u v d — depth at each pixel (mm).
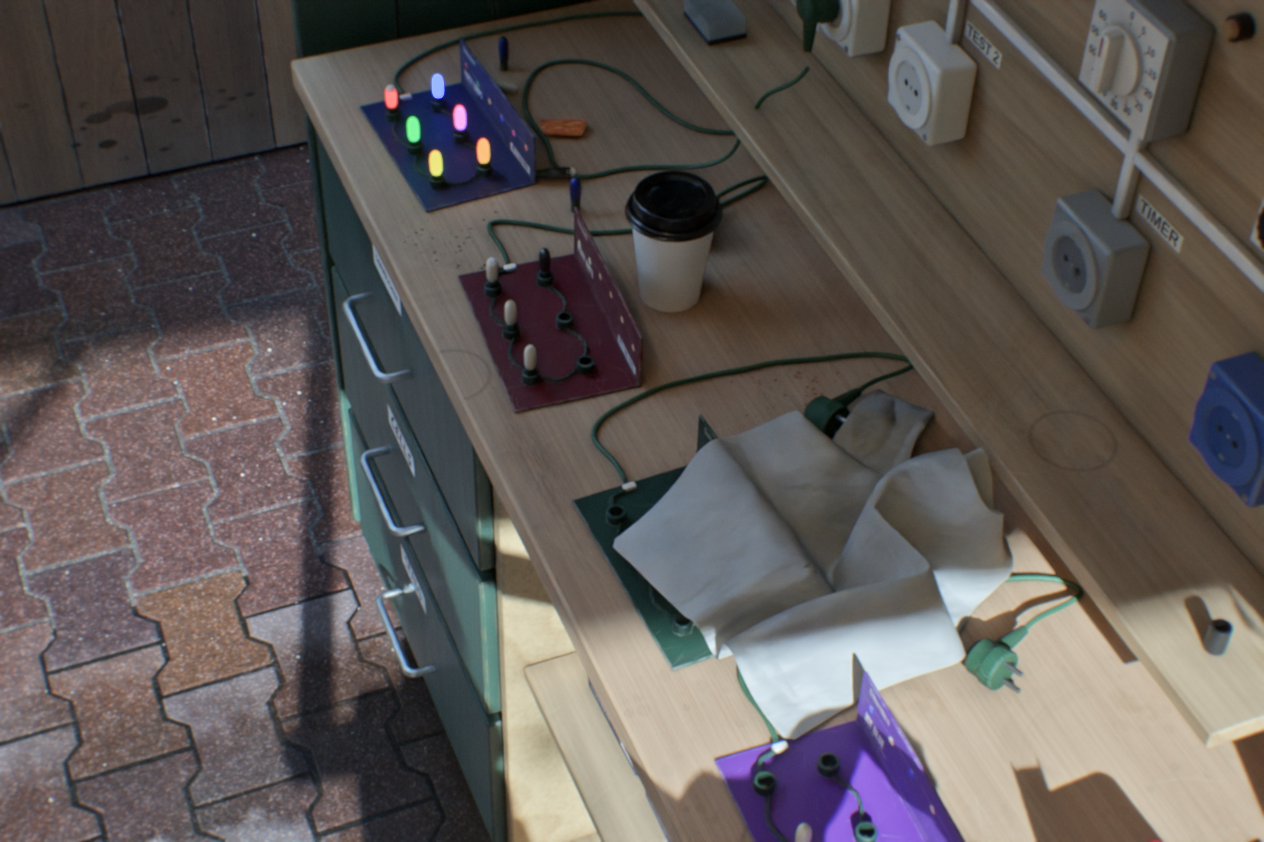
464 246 1944
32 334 3184
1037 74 1623
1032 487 1565
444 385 1833
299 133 3560
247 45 3391
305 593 2781
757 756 1484
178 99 3410
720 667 1552
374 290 2128
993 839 1437
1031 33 1616
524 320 1857
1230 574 1500
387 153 2058
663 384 1792
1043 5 1587
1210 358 1492
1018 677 1551
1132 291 1555
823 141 1916
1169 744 1505
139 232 3389
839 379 1809
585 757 1983
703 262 1843
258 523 2881
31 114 3318
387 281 2039
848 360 1830
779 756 1485
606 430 1752
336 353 2568
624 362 1816
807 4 1838
